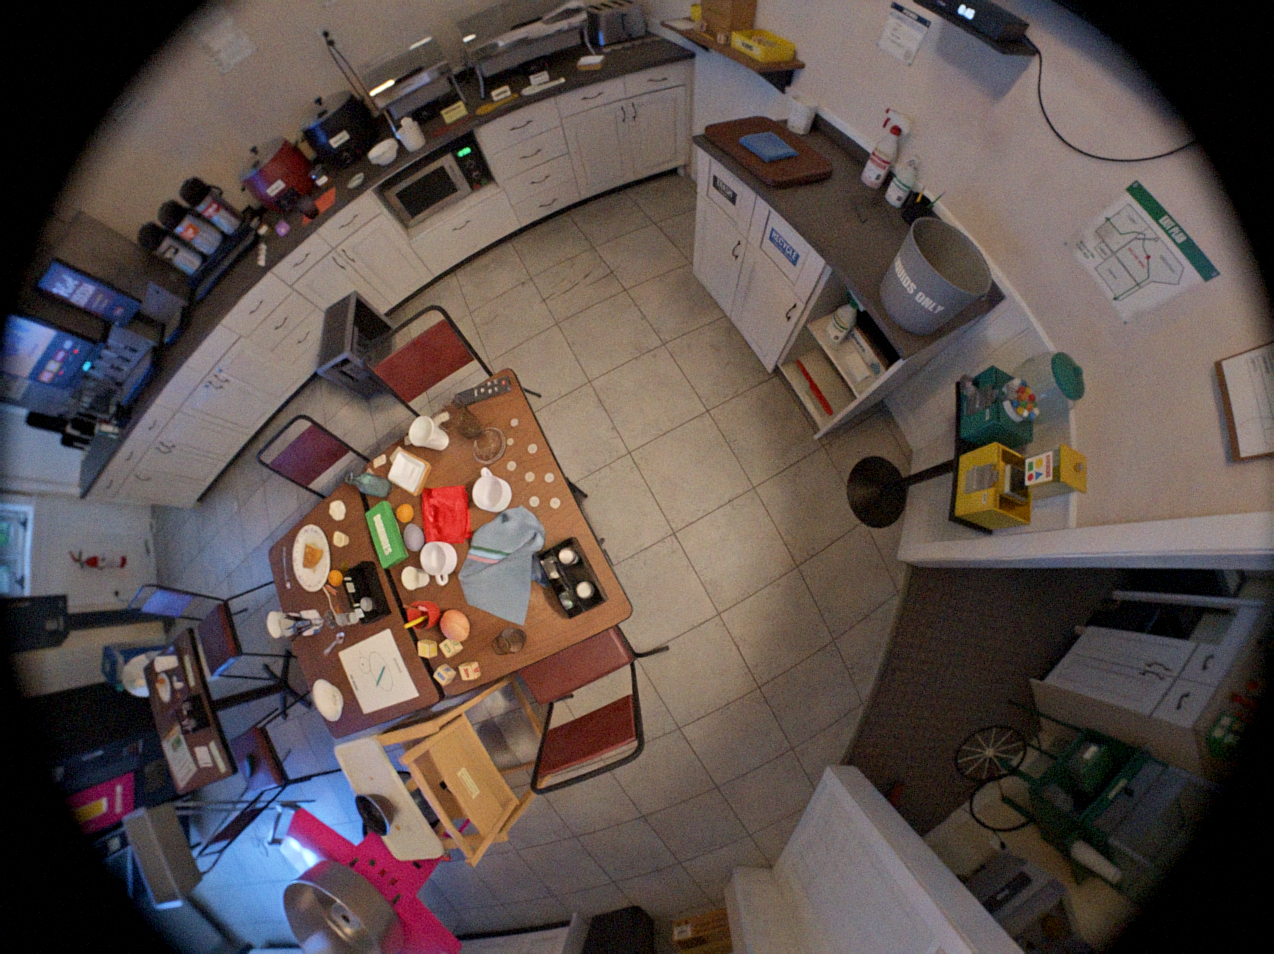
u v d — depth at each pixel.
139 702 1.301
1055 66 0.321
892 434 1.691
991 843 0.988
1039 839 0.847
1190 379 0.348
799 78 0.885
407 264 1.697
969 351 1.045
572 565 0.947
